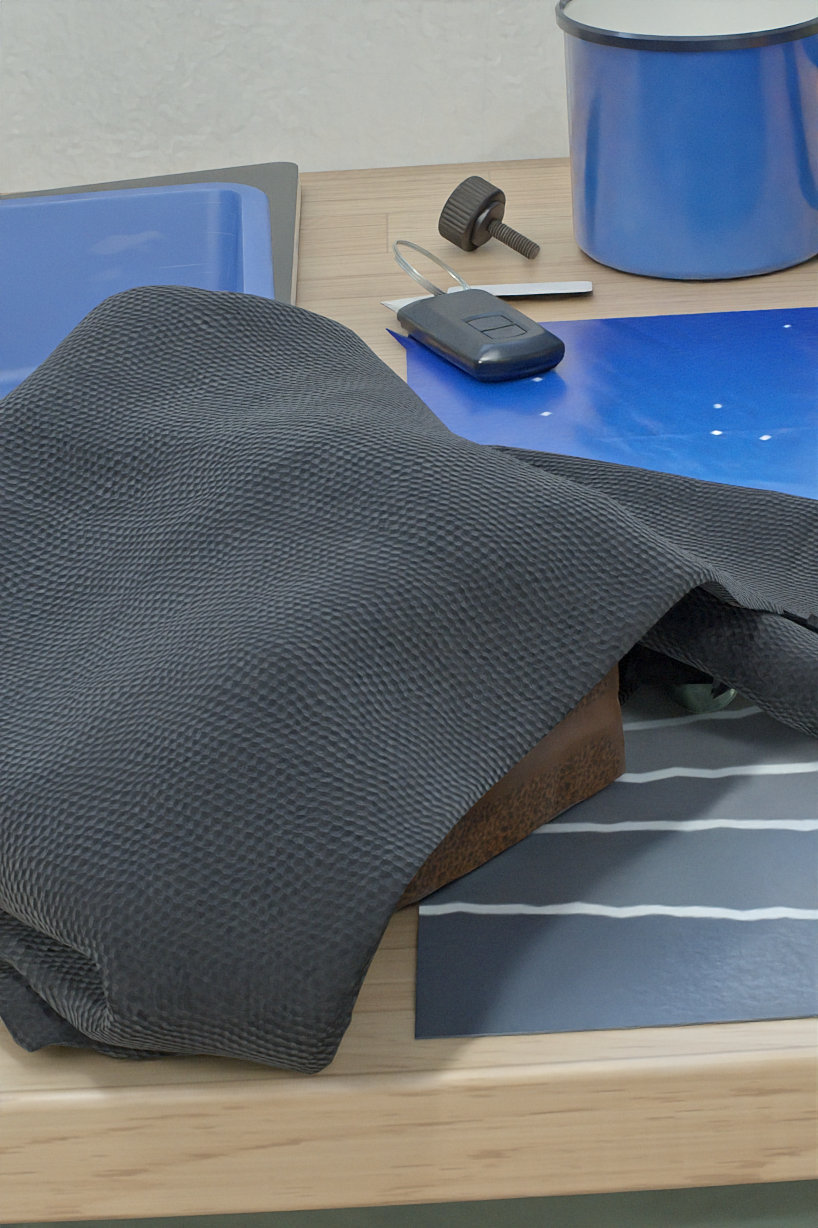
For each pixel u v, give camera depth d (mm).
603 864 587
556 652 554
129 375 631
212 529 575
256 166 1002
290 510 572
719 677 610
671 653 614
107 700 538
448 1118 529
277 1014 497
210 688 524
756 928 562
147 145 1027
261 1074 529
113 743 526
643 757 626
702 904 571
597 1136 531
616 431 791
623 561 568
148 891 503
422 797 516
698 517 713
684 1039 531
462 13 1006
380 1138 530
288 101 1020
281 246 920
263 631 533
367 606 541
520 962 556
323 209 987
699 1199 569
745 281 897
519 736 541
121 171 1031
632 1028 535
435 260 899
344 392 623
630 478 728
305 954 495
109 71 1014
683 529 708
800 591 681
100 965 502
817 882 576
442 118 1024
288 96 1019
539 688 549
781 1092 527
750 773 616
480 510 567
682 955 555
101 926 503
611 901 574
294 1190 536
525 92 1020
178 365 636
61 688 552
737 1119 530
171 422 612
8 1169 533
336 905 497
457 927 569
